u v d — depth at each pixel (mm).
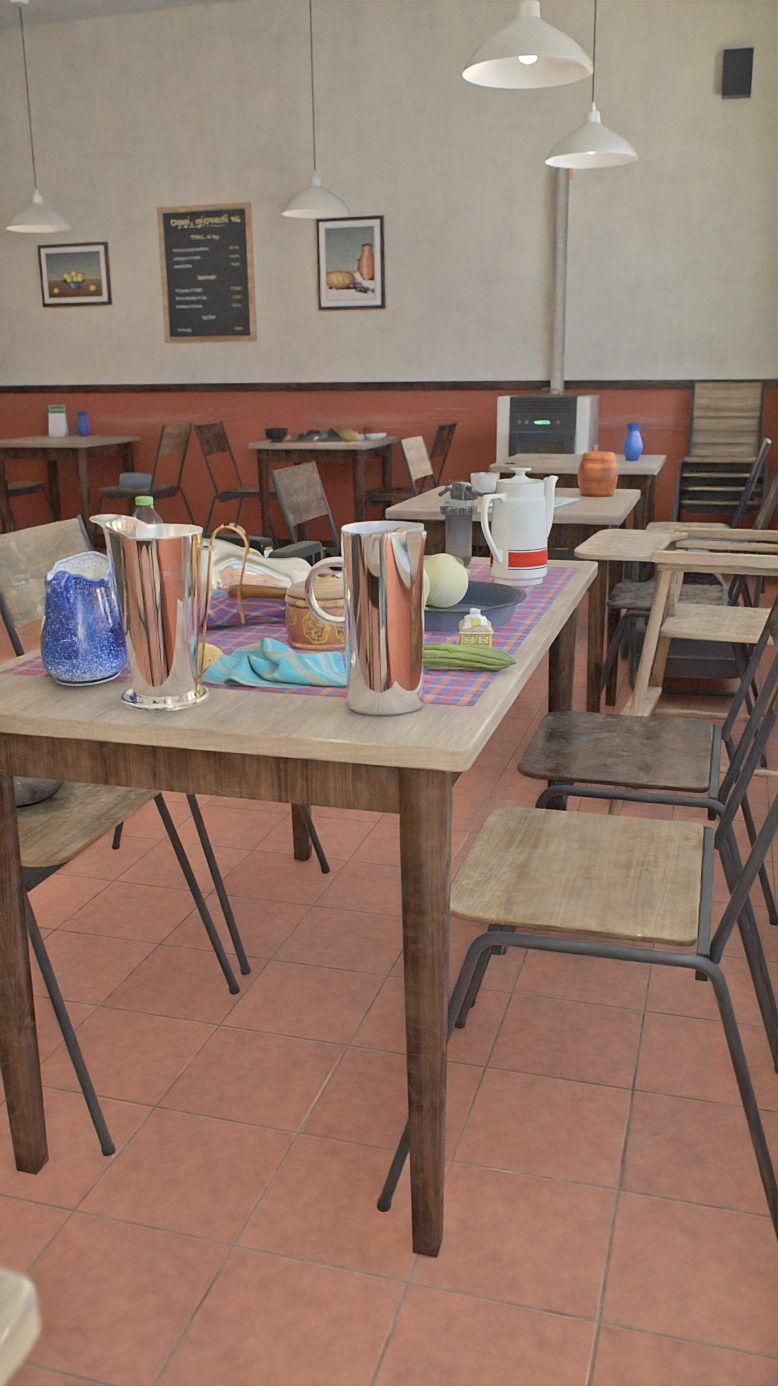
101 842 2908
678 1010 2121
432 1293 1478
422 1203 1513
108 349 7299
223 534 2210
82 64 6842
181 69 6688
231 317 7004
